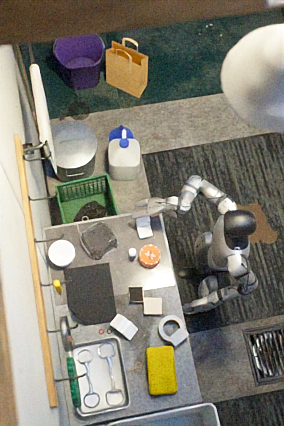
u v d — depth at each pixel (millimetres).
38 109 2589
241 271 2578
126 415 2580
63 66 3877
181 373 2650
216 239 2670
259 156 4014
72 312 2705
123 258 2821
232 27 4379
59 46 3945
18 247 1825
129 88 4096
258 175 3962
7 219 1680
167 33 4338
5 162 1862
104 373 2636
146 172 3940
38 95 2611
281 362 3553
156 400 2606
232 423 3413
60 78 4171
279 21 4414
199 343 3571
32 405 1550
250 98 1326
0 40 1093
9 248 1620
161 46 4296
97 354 2663
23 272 1844
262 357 3612
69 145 3615
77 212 3790
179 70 4232
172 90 4173
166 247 2851
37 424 1582
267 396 3472
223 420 3419
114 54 3847
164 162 3971
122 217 2892
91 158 3613
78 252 2823
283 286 3708
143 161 3967
